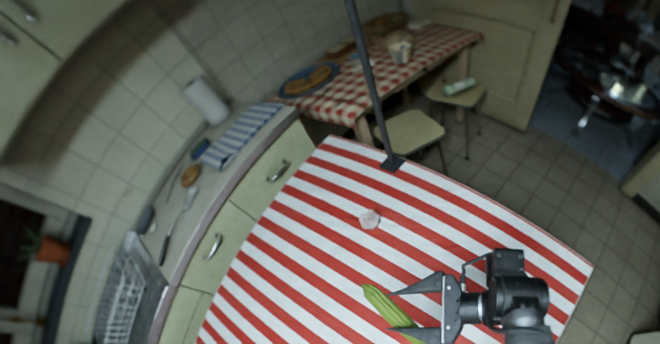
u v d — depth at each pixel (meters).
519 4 0.513
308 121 1.069
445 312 0.417
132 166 0.364
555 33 0.605
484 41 0.838
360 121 0.797
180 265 0.533
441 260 0.646
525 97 1.157
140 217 0.516
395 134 0.999
